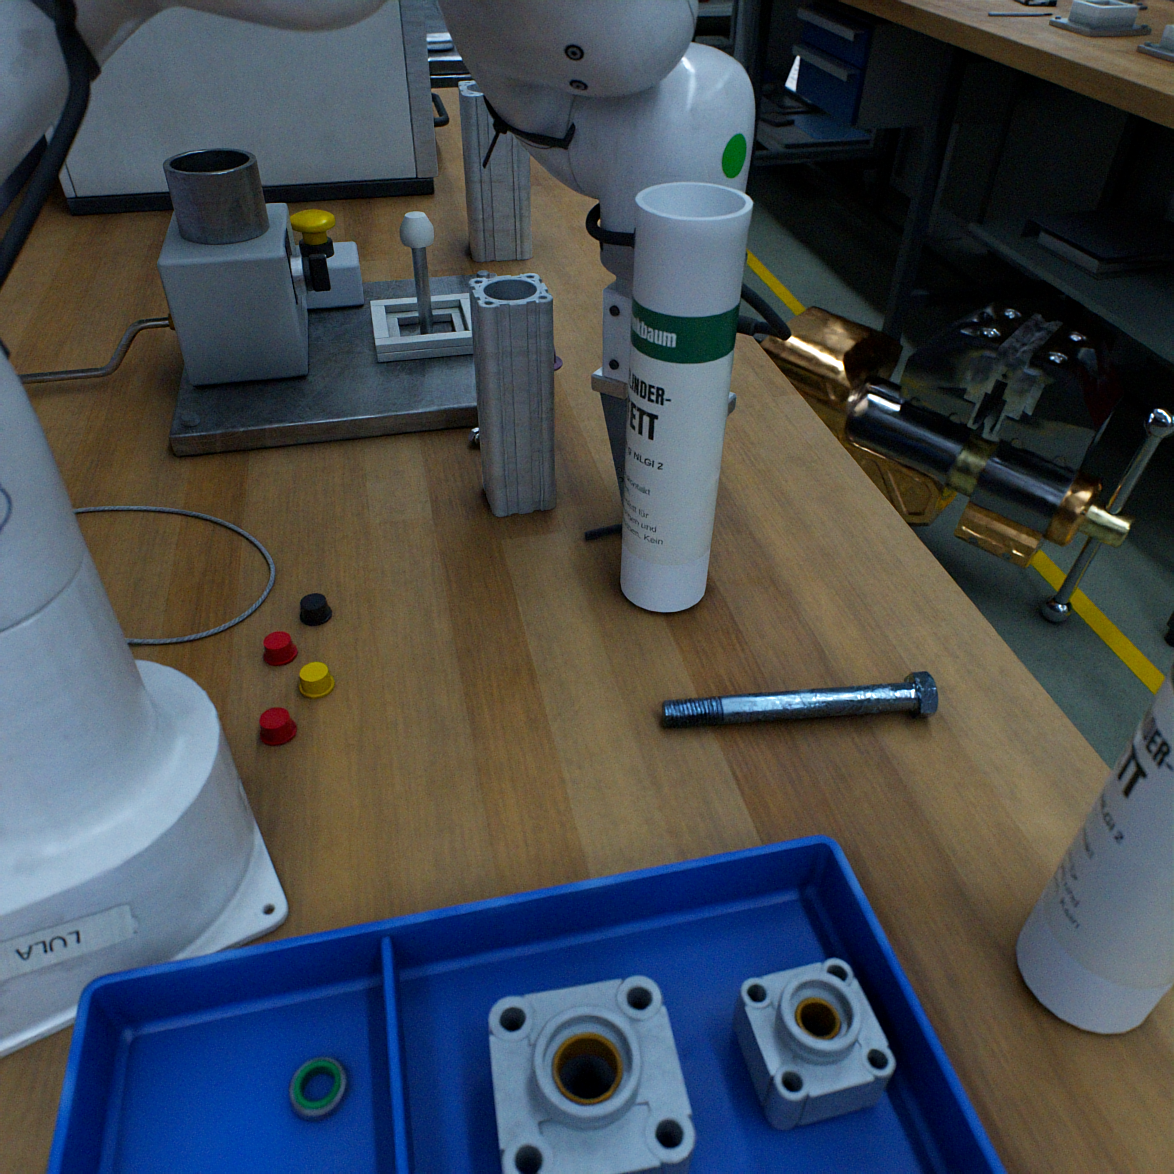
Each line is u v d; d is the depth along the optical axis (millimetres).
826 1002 343
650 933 403
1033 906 421
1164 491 2260
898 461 1846
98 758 346
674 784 471
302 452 705
